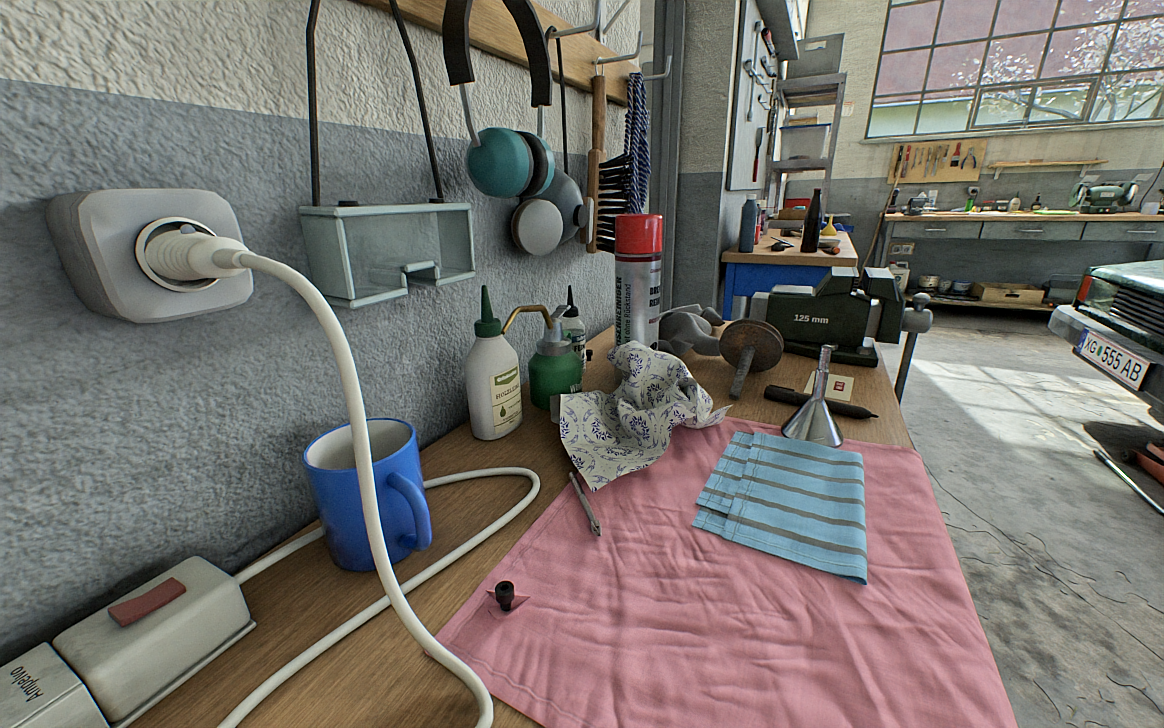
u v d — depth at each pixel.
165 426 0.304
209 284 0.271
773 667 0.265
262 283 0.345
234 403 0.340
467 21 0.400
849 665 0.265
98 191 0.230
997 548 1.518
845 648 0.275
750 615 0.298
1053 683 1.106
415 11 0.410
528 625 0.295
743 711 0.244
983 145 3.983
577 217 0.632
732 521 0.378
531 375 0.587
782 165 2.963
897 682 0.256
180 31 0.283
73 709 0.224
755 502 0.398
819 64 2.757
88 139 0.254
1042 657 1.169
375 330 0.443
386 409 0.468
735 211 2.217
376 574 0.340
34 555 0.258
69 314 0.257
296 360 0.377
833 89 3.054
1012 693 1.087
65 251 0.243
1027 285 4.054
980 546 1.528
